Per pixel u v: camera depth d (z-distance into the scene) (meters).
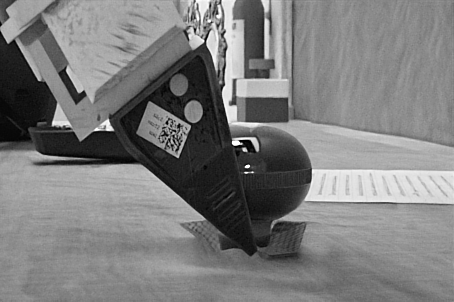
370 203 0.425
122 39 0.208
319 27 1.215
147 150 0.250
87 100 0.242
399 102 0.943
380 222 0.368
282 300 0.238
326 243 0.321
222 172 0.257
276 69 3.466
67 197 0.449
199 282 0.259
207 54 0.241
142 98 0.241
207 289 0.251
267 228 0.300
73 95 0.248
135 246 0.315
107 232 0.345
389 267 0.280
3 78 0.783
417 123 0.891
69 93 0.241
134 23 0.208
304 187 0.291
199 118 0.248
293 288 0.252
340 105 1.140
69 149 0.617
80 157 0.623
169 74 0.241
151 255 0.299
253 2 3.509
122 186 0.495
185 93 0.249
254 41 3.513
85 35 0.207
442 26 0.817
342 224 0.363
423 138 0.875
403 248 0.311
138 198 0.444
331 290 0.249
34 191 0.473
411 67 0.906
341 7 1.129
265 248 0.296
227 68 5.034
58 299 0.239
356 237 0.333
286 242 0.299
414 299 0.239
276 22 3.457
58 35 0.207
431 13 0.849
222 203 0.262
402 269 0.277
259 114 1.245
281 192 0.283
